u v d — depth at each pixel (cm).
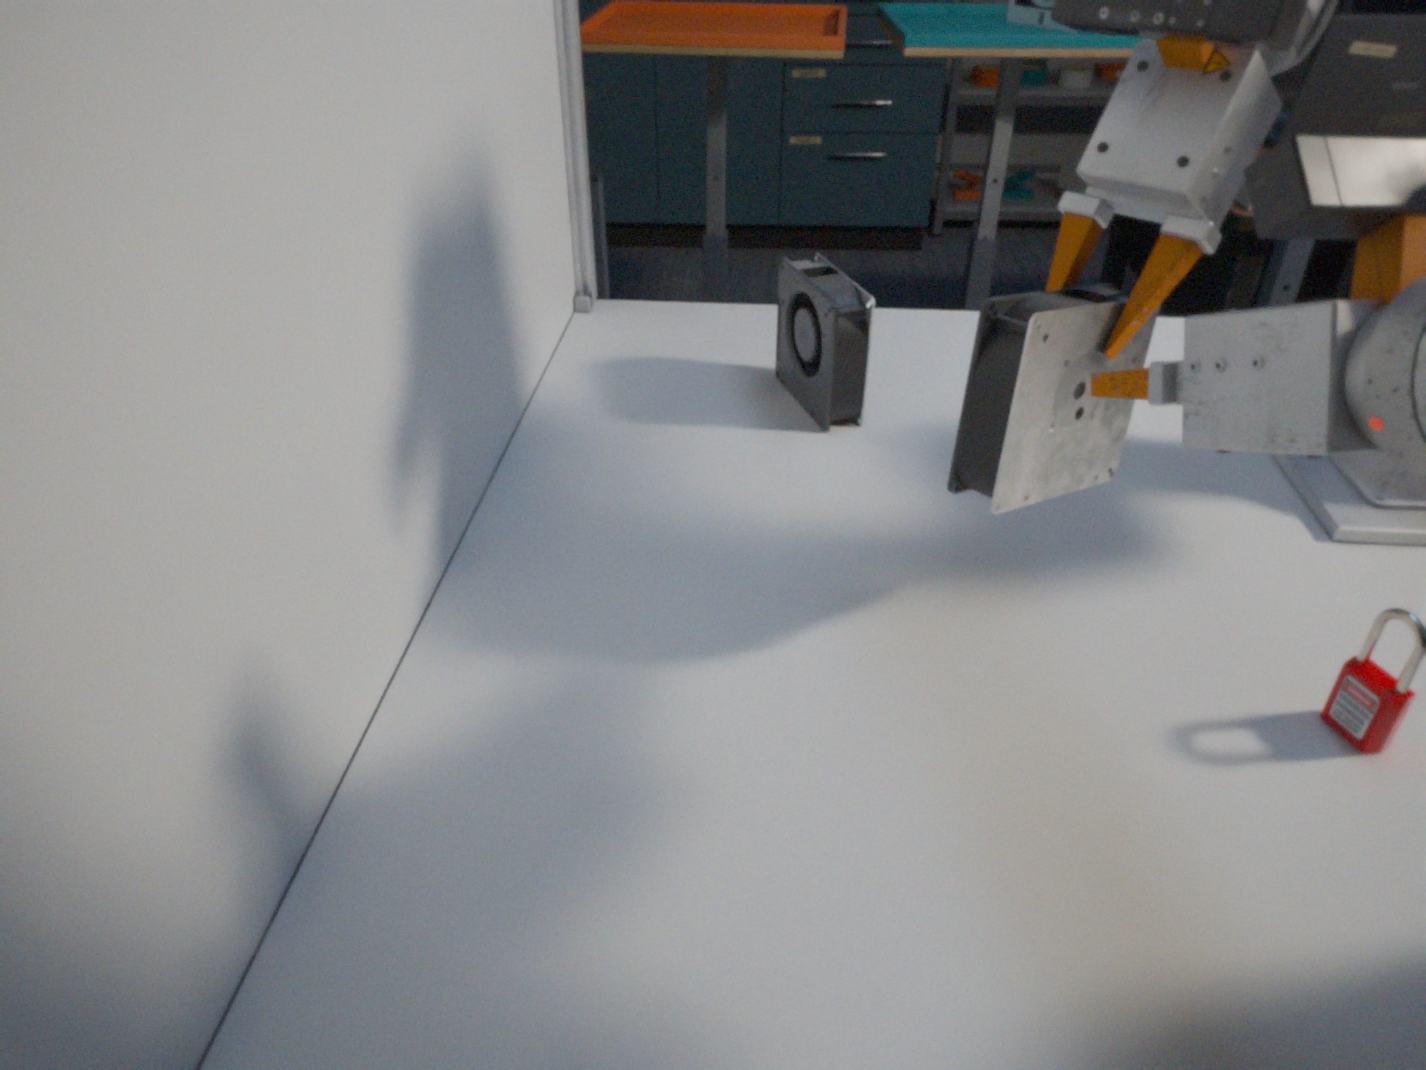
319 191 53.0
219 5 43.2
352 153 56.6
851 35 313.2
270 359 48.8
